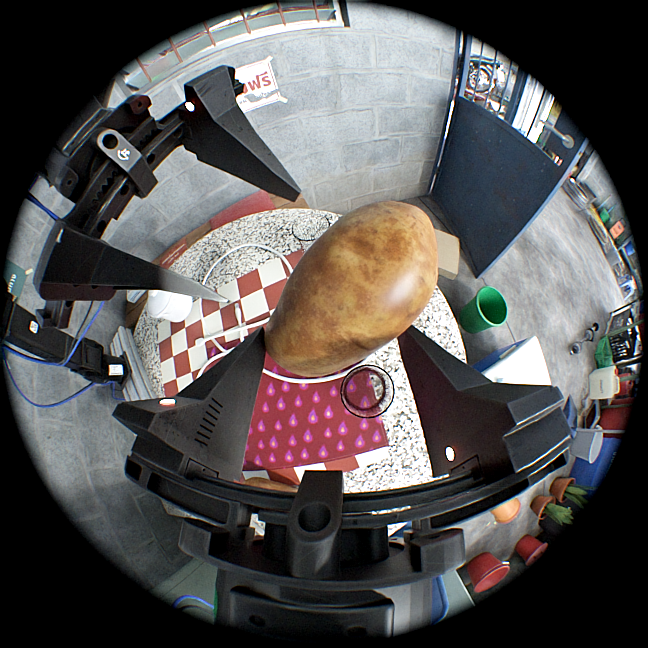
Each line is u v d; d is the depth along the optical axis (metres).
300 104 0.513
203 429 0.058
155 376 0.350
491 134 0.434
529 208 0.451
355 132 0.710
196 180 0.672
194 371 0.338
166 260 0.851
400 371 0.289
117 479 0.370
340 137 0.725
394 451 0.253
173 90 0.239
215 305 0.373
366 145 0.798
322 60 0.318
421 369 0.077
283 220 0.413
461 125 0.581
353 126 0.674
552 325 0.821
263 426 0.289
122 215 0.574
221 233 0.437
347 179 1.000
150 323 0.396
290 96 0.464
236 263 0.396
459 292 1.019
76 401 0.359
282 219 0.415
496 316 0.804
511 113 0.449
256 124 0.546
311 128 0.645
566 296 0.835
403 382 0.283
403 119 0.650
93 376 0.212
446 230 1.154
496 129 0.386
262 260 0.386
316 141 0.719
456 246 1.033
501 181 0.546
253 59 0.254
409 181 1.113
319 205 1.132
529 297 0.918
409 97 0.515
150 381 0.349
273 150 0.700
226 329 0.353
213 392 0.066
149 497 0.465
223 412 0.070
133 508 0.341
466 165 0.737
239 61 0.244
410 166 0.986
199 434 0.055
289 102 0.491
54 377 0.277
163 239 0.854
